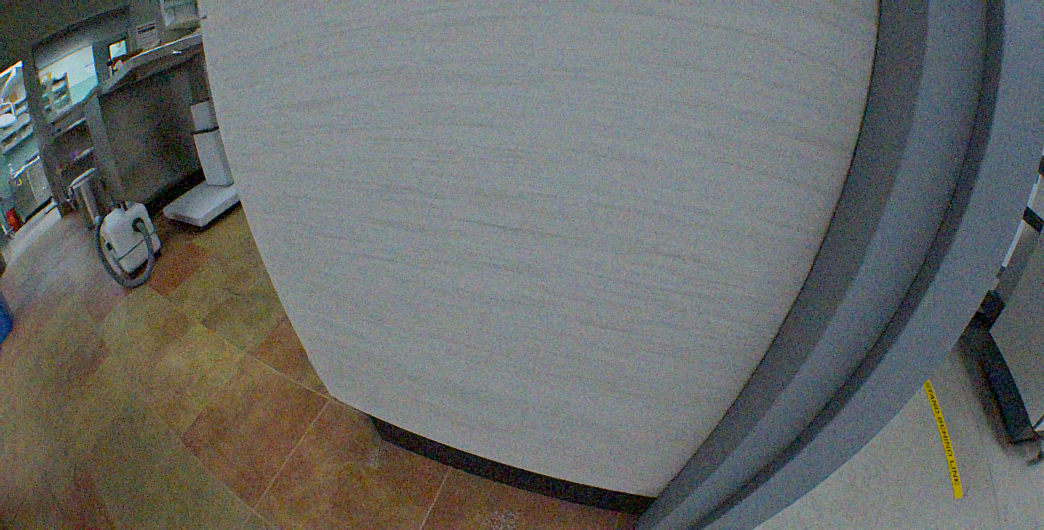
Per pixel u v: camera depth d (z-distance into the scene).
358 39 0.219
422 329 0.383
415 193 0.284
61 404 0.503
